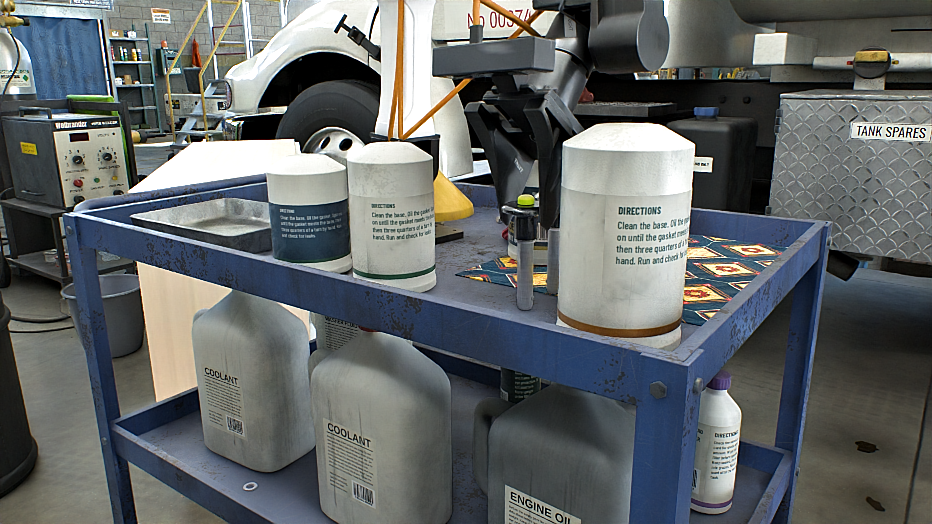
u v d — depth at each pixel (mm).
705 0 2626
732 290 744
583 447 661
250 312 988
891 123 1913
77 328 2624
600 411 681
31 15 7705
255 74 3499
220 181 1277
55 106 3581
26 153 3250
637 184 528
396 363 820
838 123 1992
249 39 8127
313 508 935
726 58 2945
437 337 610
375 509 841
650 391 484
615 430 673
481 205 1213
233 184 1295
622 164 527
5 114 3501
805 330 946
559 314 605
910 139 1895
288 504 945
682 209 548
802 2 2387
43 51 7907
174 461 980
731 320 568
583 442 663
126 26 11808
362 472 840
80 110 3621
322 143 3387
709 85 2908
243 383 982
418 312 617
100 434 1088
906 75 2459
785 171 2105
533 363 552
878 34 2482
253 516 871
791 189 2107
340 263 810
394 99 836
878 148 1946
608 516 650
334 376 841
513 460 706
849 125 1977
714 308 689
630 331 560
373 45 2943
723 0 2796
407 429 800
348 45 3059
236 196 1209
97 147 3212
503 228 1053
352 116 3176
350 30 2997
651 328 562
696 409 500
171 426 1156
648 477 505
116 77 11803
